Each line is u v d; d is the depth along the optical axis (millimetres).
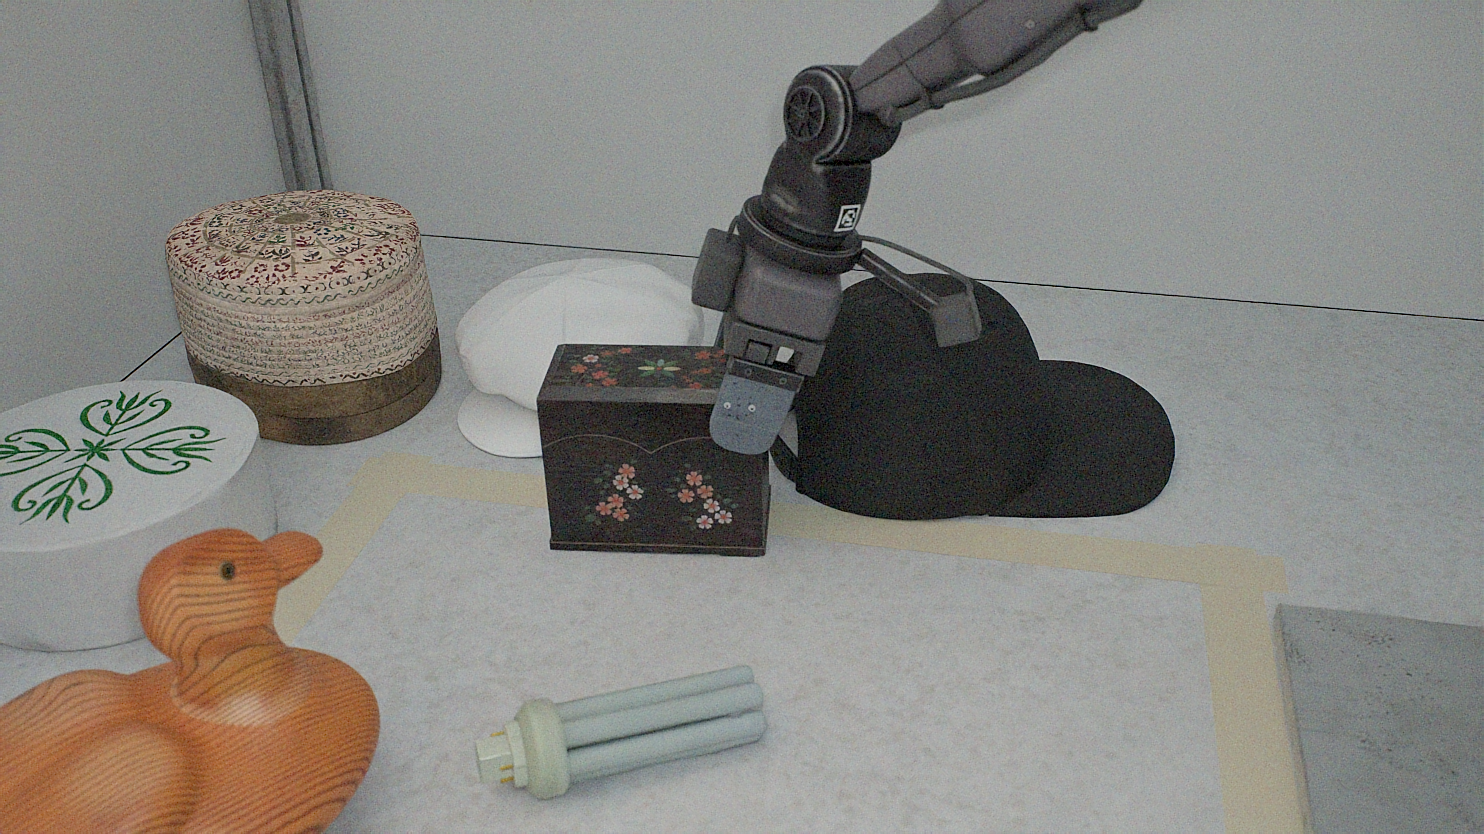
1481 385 1007
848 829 661
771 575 830
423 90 1195
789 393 770
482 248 1242
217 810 592
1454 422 965
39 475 800
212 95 1122
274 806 604
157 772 581
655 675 756
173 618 583
